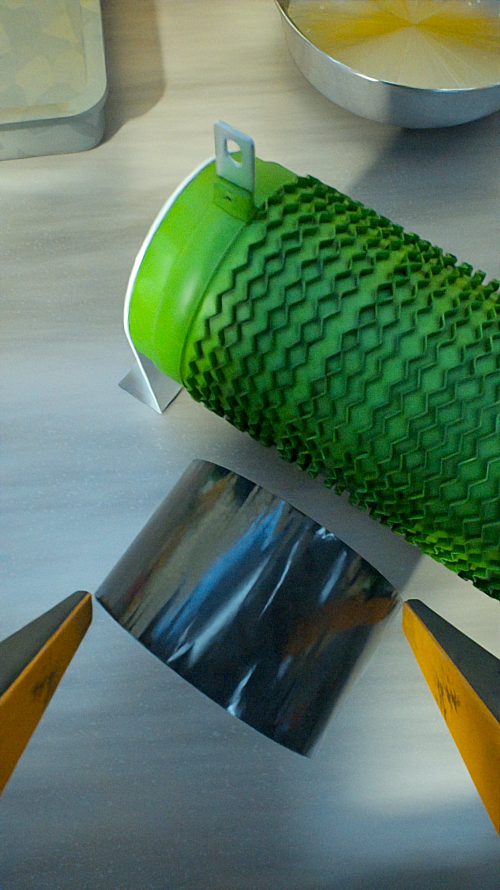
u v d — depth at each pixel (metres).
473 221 0.273
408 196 0.277
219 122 0.128
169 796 0.204
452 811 0.203
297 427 0.158
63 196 0.277
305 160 0.283
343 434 0.151
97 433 0.243
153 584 0.153
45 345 0.255
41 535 0.231
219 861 0.198
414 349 0.141
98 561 0.228
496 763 0.103
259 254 0.148
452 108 0.259
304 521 0.151
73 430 0.243
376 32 0.292
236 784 0.205
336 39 0.290
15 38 0.302
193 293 0.152
